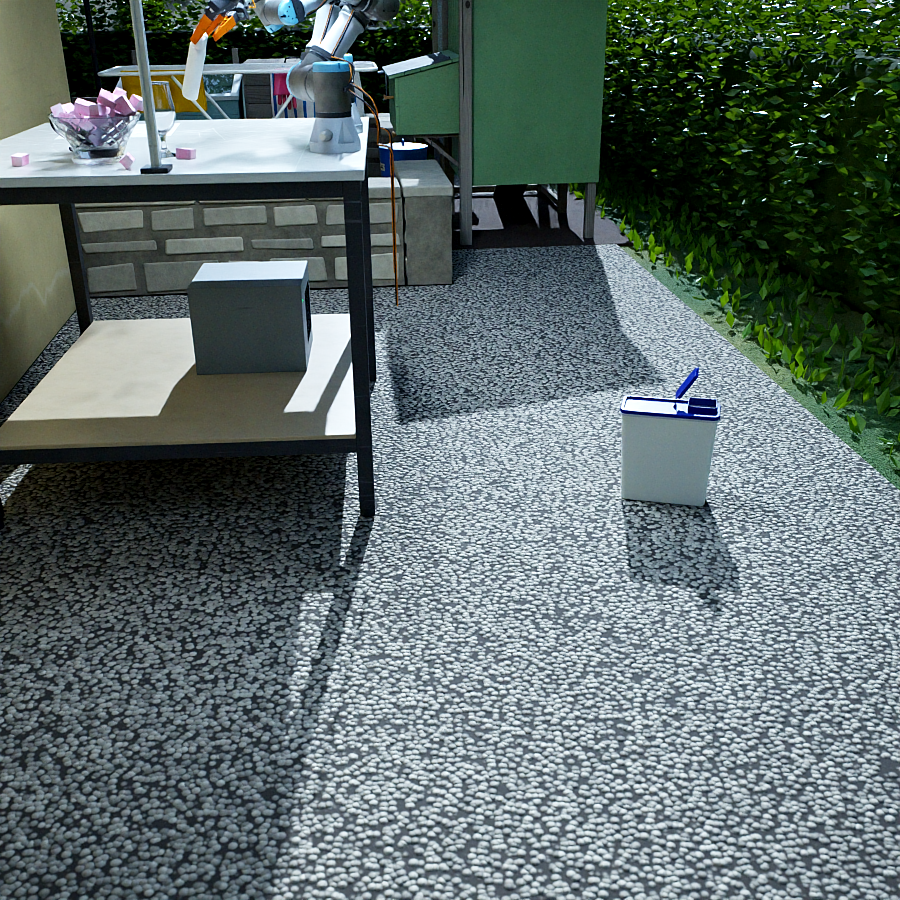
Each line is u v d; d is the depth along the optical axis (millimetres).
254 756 1803
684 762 1778
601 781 1737
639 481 2666
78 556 2455
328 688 1978
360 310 2394
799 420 3182
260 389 2819
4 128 3571
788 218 4616
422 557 2434
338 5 2596
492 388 3468
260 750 1818
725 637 2120
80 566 2412
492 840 1619
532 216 6110
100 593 2302
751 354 3799
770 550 2447
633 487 2679
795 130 4593
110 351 3134
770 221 4913
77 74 7921
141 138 2797
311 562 2418
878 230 3928
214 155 2484
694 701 1930
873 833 1624
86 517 2639
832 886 1529
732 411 3256
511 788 1724
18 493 2771
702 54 5348
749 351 3831
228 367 2928
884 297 3788
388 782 1740
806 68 4470
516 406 3315
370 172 7215
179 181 2237
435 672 2021
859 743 1818
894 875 1547
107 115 2346
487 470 2873
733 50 5245
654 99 5843
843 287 4232
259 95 6325
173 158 2445
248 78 6278
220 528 2577
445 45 5770
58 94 4292
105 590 2313
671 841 1613
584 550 2456
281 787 1732
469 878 1550
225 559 2435
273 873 1563
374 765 1779
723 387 3453
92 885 1545
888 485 2760
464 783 1736
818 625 2156
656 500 2679
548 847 1604
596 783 1733
